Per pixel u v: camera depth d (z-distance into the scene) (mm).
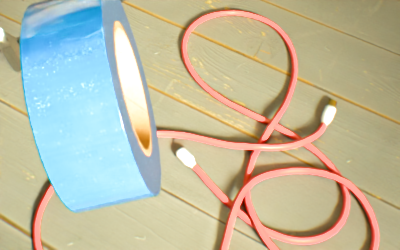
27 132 698
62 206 633
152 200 642
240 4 870
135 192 371
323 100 749
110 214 629
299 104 743
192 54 796
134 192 371
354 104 747
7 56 406
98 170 355
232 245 610
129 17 842
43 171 662
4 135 694
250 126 716
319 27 843
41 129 349
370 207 635
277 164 680
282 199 649
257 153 683
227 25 838
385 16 864
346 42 823
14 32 812
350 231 626
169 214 632
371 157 692
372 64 796
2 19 829
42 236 609
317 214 638
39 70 355
